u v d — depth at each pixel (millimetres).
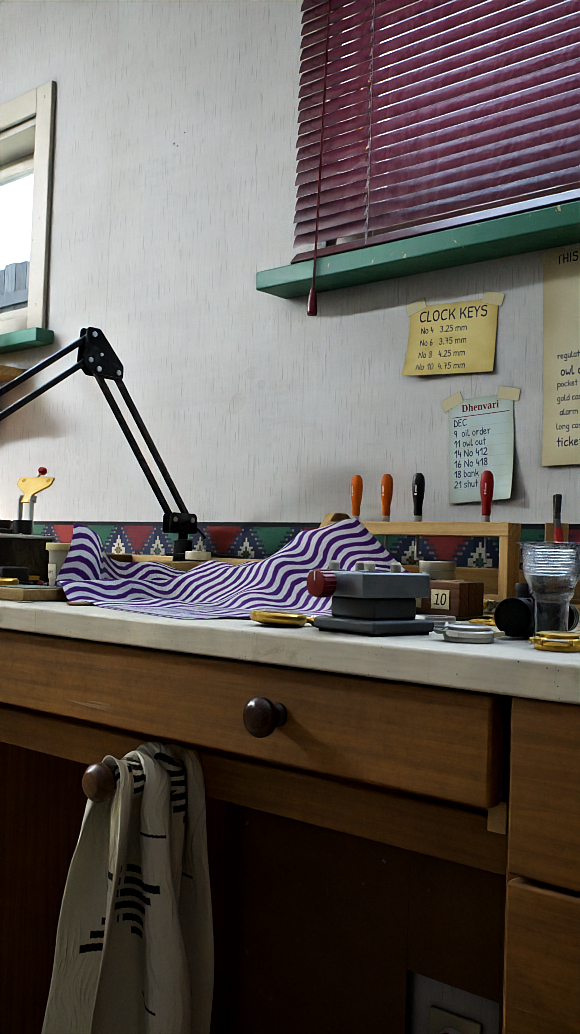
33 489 1640
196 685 860
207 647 842
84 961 901
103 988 895
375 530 1413
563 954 627
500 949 1353
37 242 2170
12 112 2262
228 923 1678
